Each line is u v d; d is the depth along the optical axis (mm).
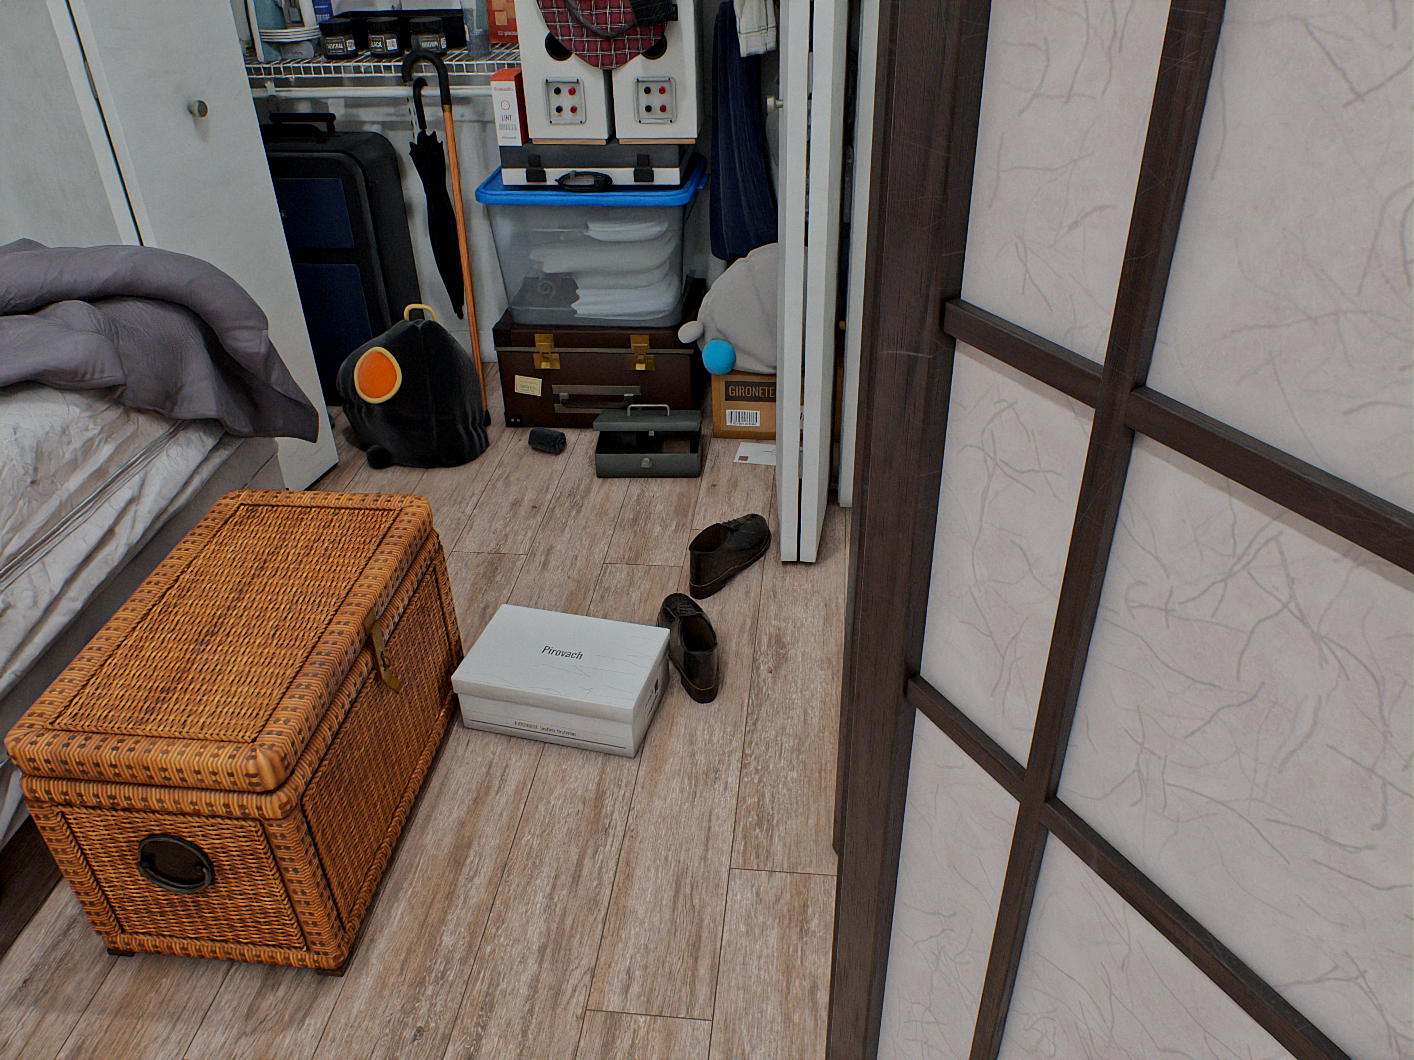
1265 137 245
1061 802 380
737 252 2821
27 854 1754
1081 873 385
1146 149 265
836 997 593
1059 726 361
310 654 1500
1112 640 337
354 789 1578
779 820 1779
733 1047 1450
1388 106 219
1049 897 406
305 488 2681
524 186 2630
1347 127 228
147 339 1770
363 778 1603
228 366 1987
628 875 1694
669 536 2491
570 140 2530
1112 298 297
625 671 1915
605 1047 1455
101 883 1497
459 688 1921
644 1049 1451
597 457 2684
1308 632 273
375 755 1648
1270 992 316
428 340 2654
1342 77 226
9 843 1774
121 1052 1462
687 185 2599
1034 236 316
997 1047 467
